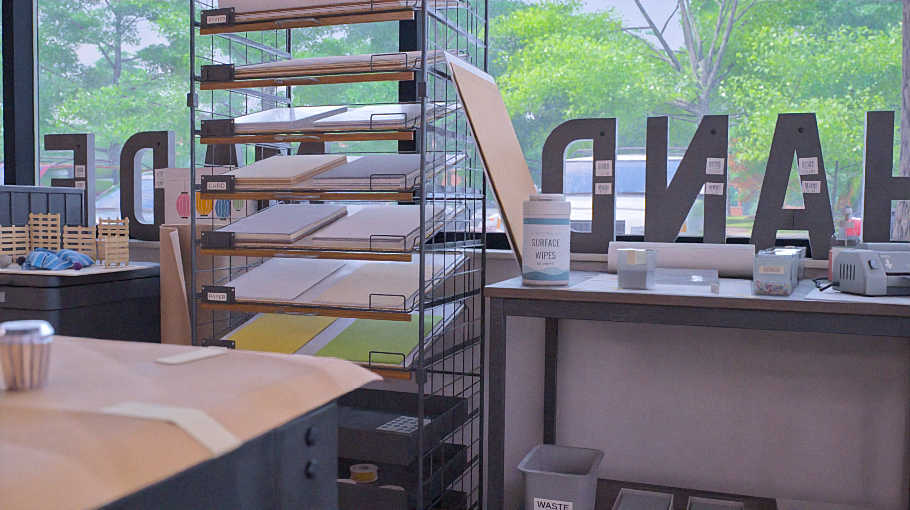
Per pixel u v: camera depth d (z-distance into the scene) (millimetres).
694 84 24329
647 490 2144
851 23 23622
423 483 1966
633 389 2231
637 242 2106
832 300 1513
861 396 2038
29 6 3063
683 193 2192
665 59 26120
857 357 2037
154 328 2475
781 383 2101
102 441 398
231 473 498
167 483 442
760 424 2123
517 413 2348
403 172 1910
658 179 2212
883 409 2022
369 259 1882
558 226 1750
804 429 2087
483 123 1972
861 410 2039
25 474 350
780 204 2110
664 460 2212
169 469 399
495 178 1894
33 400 480
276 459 547
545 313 1705
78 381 535
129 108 29208
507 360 2350
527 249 1773
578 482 1742
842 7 23074
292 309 1958
